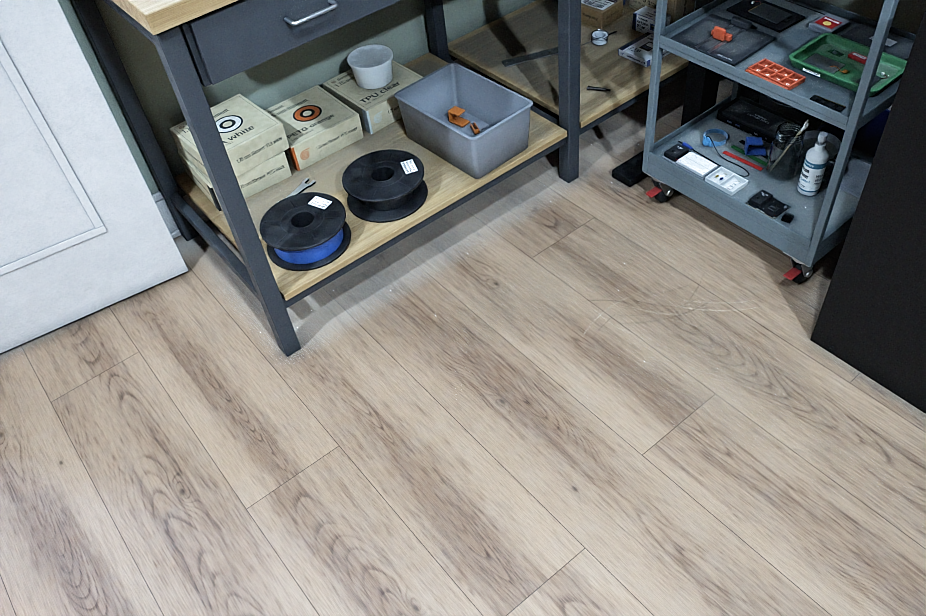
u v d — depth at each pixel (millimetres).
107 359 1889
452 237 2068
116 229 1886
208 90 2028
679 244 1968
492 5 2479
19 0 1486
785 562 1392
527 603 1388
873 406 1593
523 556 1448
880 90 1526
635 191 2123
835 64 1602
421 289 1947
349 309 1924
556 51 2309
